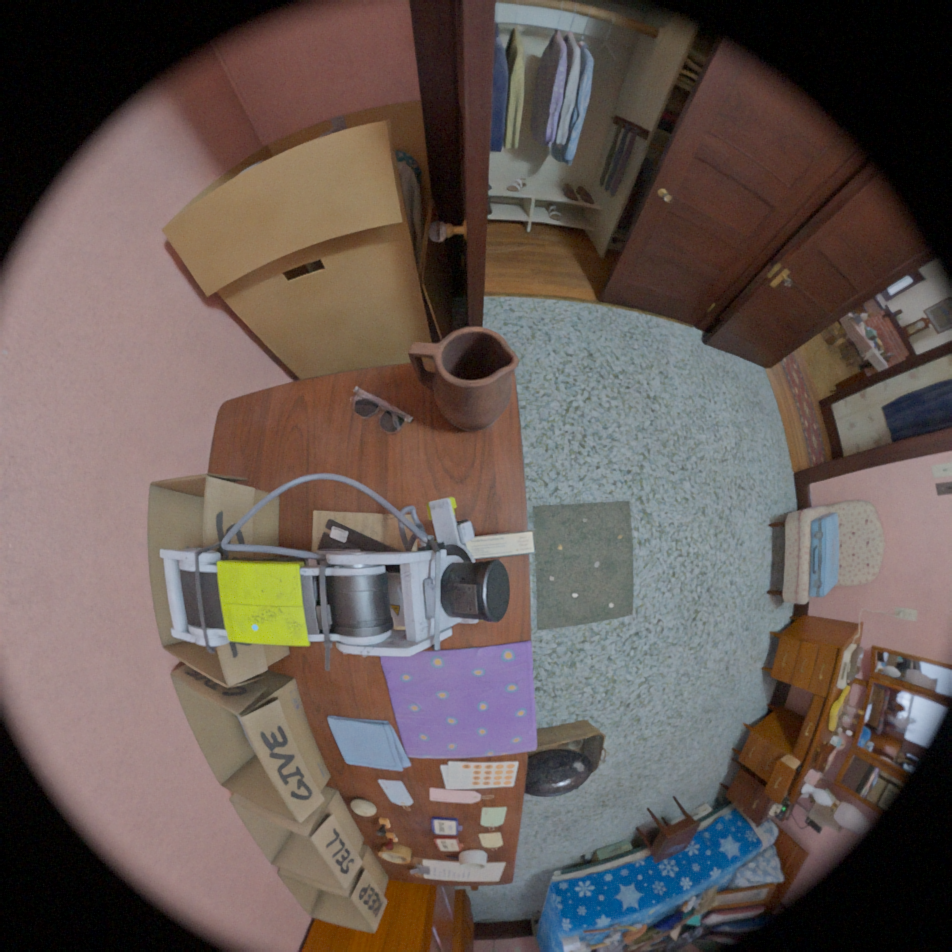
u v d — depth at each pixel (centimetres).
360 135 16.2
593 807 97.4
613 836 86.3
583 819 94.8
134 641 21.7
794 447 133.9
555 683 116.4
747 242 54.2
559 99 34.0
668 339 144.4
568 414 135.0
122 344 19.3
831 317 50.6
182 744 20.9
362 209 33.2
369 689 48.5
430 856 36.3
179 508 42.1
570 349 140.4
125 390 23.7
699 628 118.1
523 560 52.5
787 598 92.5
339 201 29.7
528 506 128.7
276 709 35.6
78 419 13.1
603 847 82.8
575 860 80.6
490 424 53.4
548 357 139.7
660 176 44.4
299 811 23.8
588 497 128.9
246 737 40.6
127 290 15.4
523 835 93.4
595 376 138.0
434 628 22.9
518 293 145.7
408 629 22.5
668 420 135.4
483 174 24.5
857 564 52.2
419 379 48.3
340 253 46.2
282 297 54.5
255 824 21.4
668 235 78.7
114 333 16.4
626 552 124.8
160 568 33.4
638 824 87.4
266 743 28.5
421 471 54.9
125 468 26.8
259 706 32.9
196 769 20.0
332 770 43.8
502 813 41.6
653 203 61.4
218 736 30.9
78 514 14.0
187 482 34.3
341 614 20.5
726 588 121.5
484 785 43.9
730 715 104.1
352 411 56.8
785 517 126.1
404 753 44.9
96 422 17.3
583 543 125.6
